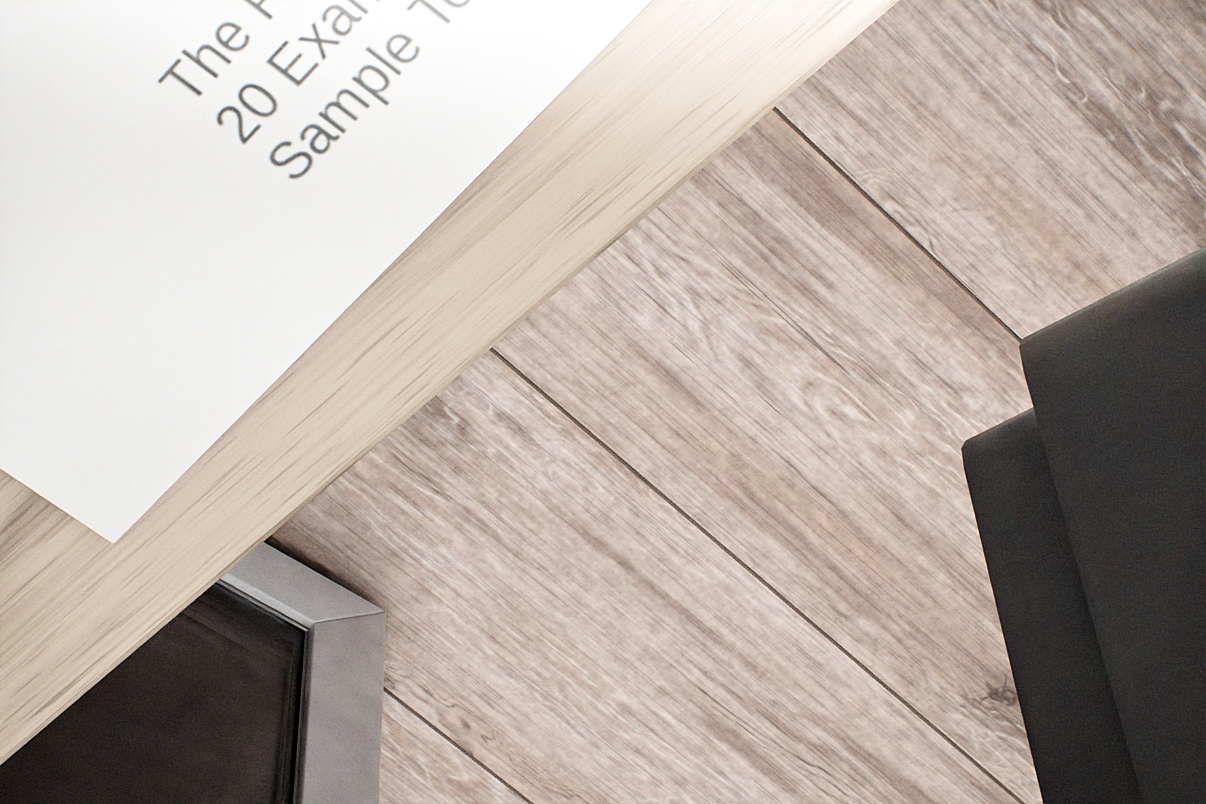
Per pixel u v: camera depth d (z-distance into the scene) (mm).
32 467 623
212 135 585
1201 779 52
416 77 580
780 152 1431
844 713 1604
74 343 609
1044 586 60
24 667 652
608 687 1592
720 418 1507
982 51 1407
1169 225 1457
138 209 593
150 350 610
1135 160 1439
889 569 1557
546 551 1546
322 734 1433
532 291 607
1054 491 62
